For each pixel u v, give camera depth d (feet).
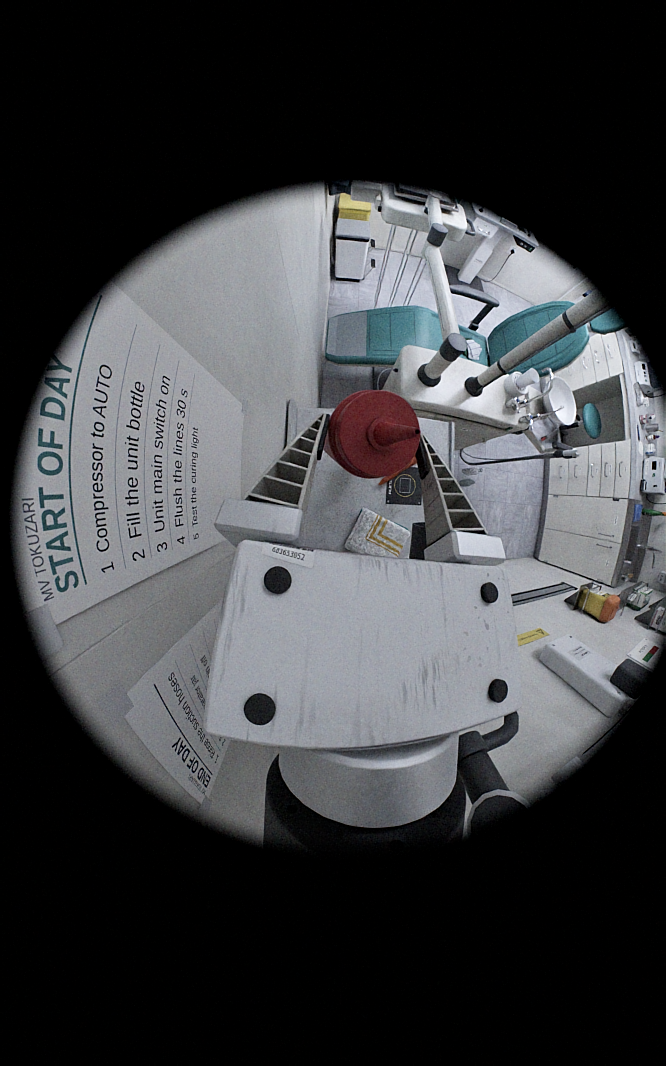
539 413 1.985
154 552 0.361
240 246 0.387
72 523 0.172
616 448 2.657
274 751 0.933
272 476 0.246
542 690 1.215
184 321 0.324
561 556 4.349
